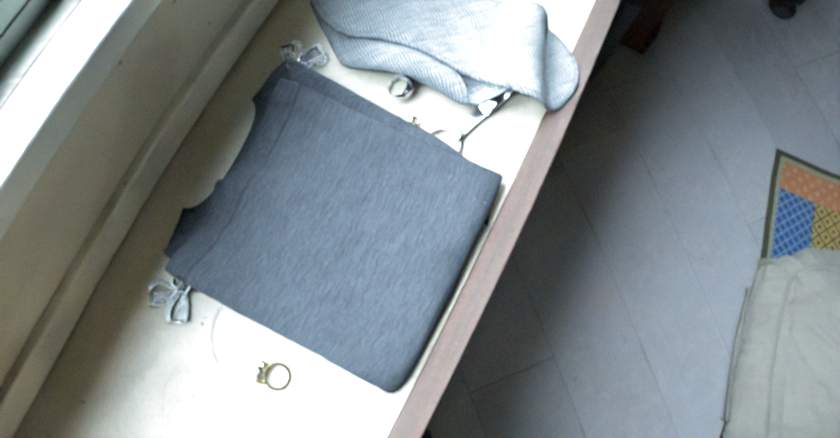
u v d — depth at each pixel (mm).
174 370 337
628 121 1218
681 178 1183
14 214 234
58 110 234
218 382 336
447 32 396
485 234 366
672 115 1226
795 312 935
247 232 353
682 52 1275
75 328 341
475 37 397
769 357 939
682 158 1197
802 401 876
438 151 367
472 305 352
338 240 351
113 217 332
